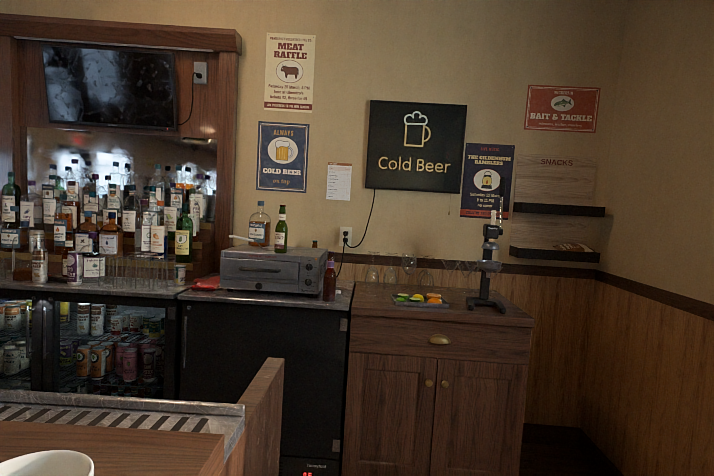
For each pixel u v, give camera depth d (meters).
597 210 2.508
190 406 0.719
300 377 2.156
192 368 2.169
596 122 2.630
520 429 2.127
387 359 2.119
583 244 2.683
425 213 2.711
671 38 2.165
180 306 2.192
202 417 0.711
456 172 2.655
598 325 2.641
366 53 2.641
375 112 2.640
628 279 2.357
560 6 2.585
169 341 2.161
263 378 0.936
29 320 2.326
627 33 2.550
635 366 2.267
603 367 2.561
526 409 2.795
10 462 0.436
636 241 2.321
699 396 1.839
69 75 2.579
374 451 2.161
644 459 2.161
